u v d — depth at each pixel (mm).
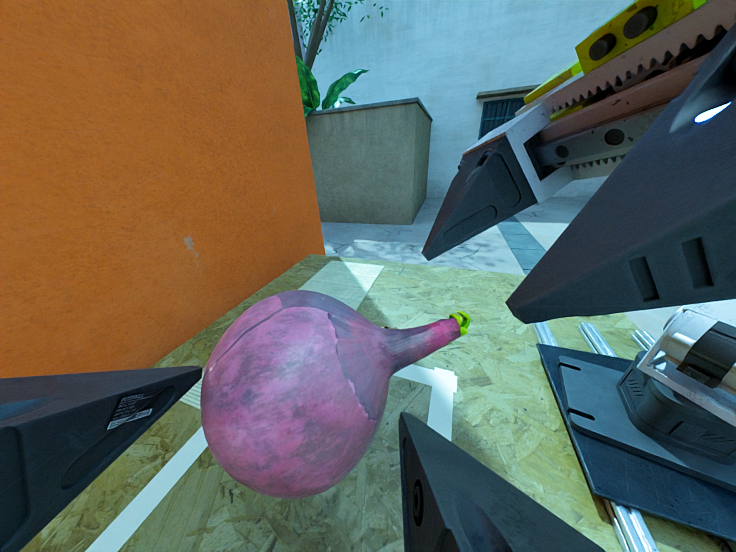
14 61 313
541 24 4599
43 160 344
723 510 223
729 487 235
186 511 264
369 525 246
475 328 505
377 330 89
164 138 485
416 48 5350
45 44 335
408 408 356
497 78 5162
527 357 428
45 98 340
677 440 259
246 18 637
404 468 73
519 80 5068
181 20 492
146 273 480
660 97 67
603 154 89
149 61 449
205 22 538
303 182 967
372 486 275
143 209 464
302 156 942
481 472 60
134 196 449
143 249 471
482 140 130
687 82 61
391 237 3796
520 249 3071
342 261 864
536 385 378
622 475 251
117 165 421
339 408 66
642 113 68
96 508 271
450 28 5024
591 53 76
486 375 399
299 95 884
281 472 61
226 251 654
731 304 209
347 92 6198
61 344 380
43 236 351
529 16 4599
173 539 245
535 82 5005
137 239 460
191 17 509
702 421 239
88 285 402
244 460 60
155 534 249
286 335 70
